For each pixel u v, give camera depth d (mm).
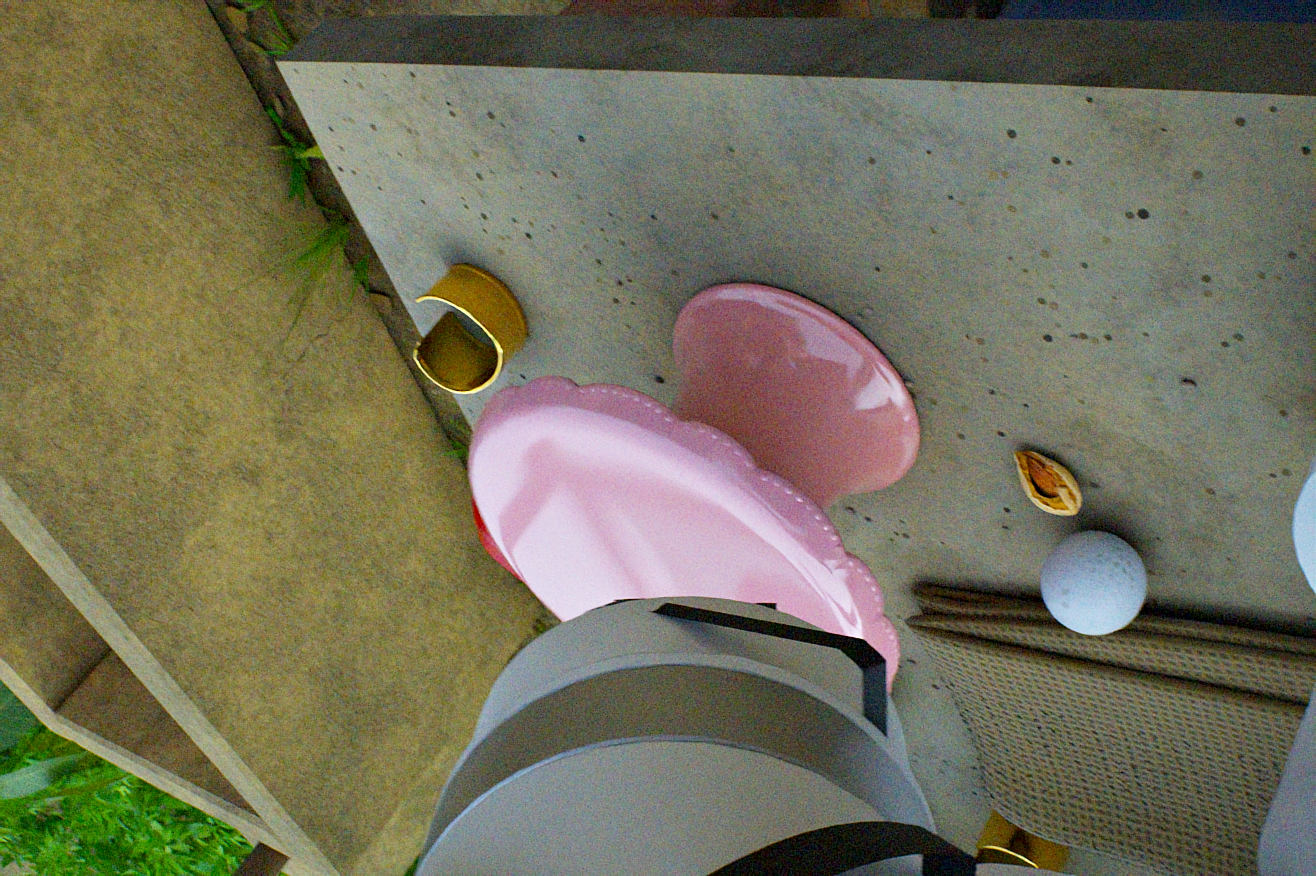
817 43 539
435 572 2735
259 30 2108
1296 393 502
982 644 679
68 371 2052
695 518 540
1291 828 350
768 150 559
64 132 1982
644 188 613
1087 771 712
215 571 2323
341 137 710
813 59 531
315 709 2550
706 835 165
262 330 2314
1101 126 470
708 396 609
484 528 778
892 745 210
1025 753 730
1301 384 498
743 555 541
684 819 168
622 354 711
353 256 2423
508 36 629
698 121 569
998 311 553
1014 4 843
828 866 158
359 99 679
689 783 175
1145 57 464
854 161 538
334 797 2625
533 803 179
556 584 647
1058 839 751
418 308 788
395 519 2626
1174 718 638
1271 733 608
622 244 649
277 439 2377
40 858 5985
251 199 2252
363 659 2623
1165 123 456
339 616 2558
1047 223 509
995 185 510
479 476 612
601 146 610
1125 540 606
